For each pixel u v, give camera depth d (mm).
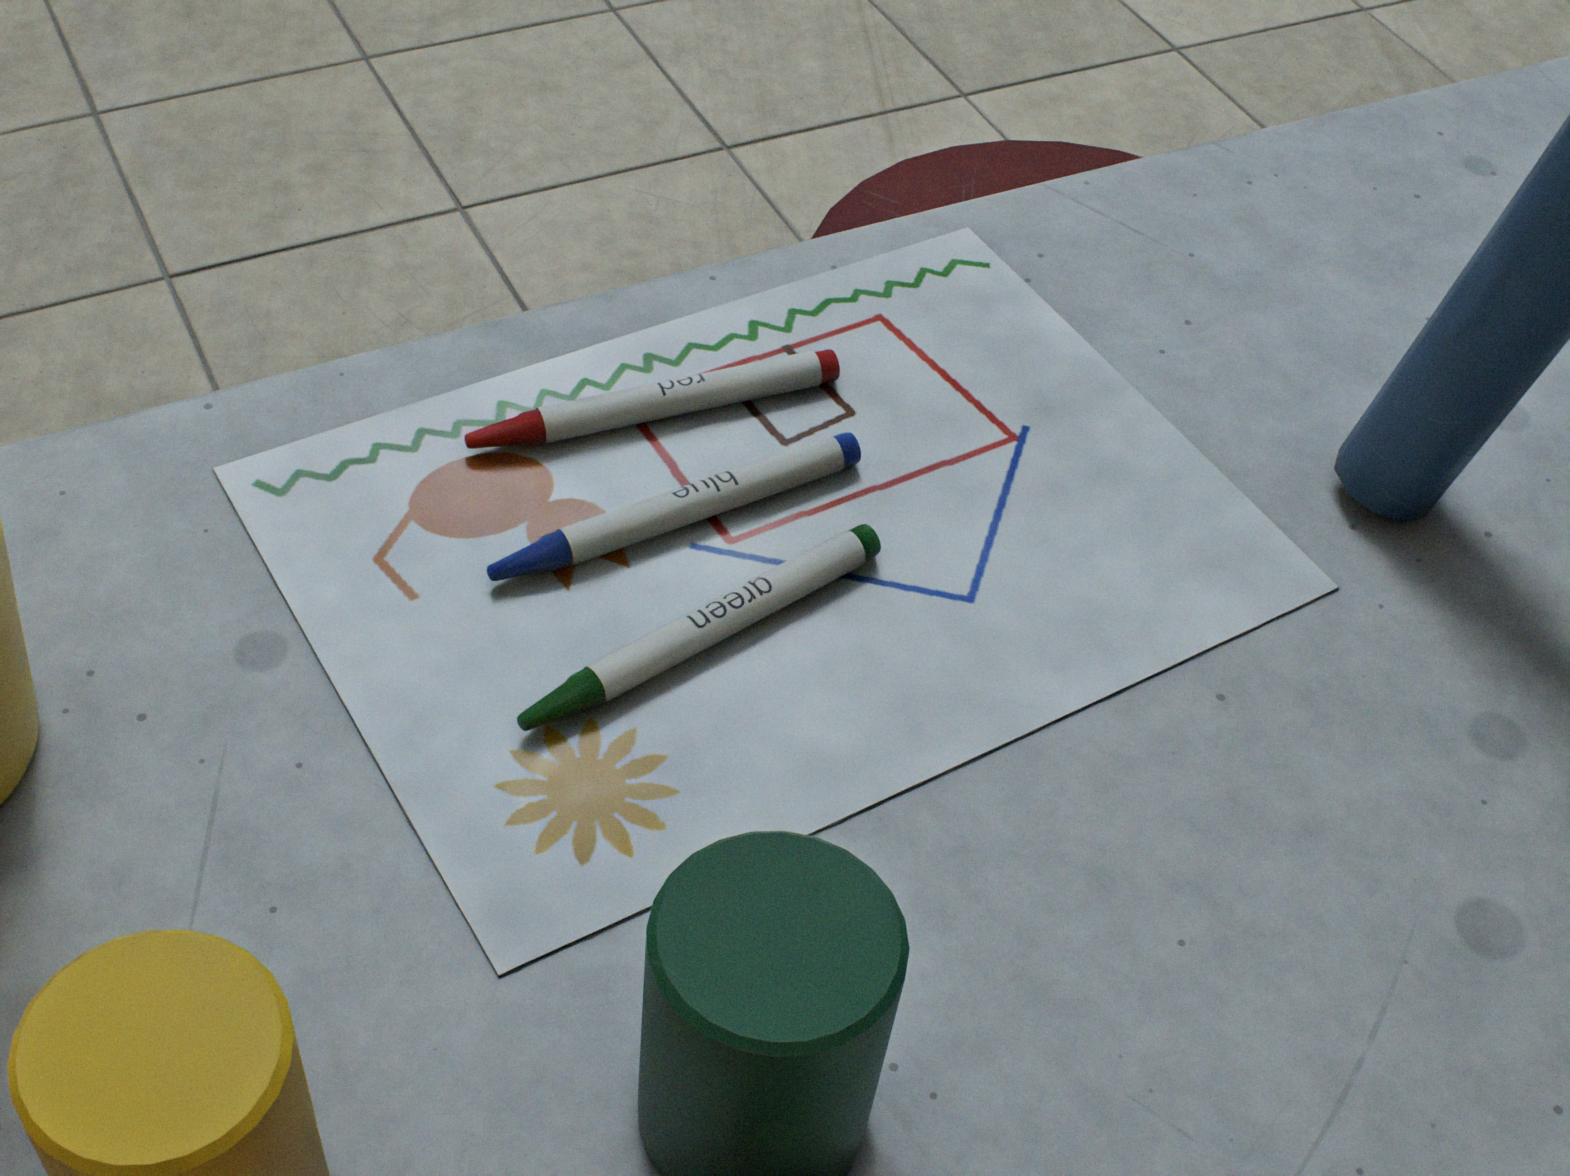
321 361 1157
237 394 436
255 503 412
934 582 414
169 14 1409
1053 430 452
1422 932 363
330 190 1276
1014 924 356
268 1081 256
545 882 352
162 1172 247
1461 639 418
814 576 403
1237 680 404
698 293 476
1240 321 489
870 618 405
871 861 363
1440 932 363
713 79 1410
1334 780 387
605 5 1469
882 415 450
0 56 1353
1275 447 456
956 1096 330
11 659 338
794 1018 271
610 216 1283
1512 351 400
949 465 440
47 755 362
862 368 461
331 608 393
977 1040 338
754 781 373
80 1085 253
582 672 378
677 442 437
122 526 404
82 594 390
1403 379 421
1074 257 501
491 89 1376
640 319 467
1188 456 450
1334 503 445
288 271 1214
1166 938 357
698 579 408
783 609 405
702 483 417
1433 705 404
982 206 513
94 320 1164
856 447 432
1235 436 458
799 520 423
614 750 375
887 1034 287
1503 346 399
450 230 1258
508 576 399
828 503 428
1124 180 528
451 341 455
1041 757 384
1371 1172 327
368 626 391
